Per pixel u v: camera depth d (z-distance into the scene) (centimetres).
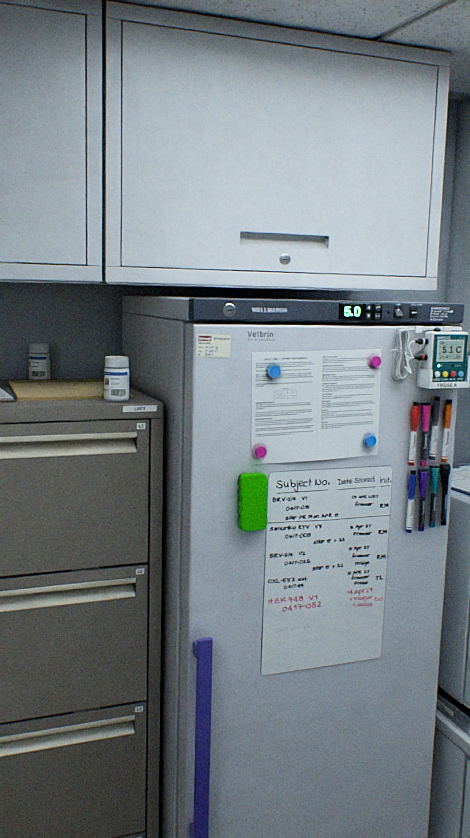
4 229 154.8
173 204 165.7
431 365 164.0
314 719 171.6
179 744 166.2
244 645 162.9
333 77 174.0
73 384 185.1
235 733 165.3
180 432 158.4
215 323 154.0
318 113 174.0
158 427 163.8
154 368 173.8
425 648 179.3
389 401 166.5
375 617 173.1
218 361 151.8
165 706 174.3
